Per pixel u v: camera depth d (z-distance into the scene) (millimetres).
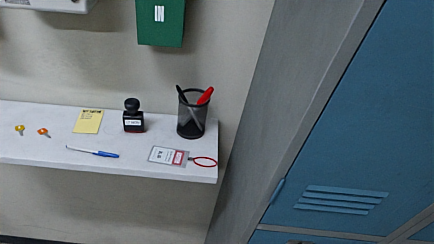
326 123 338
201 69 655
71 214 1274
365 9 241
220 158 882
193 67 653
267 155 463
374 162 379
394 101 305
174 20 512
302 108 339
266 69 532
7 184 1135
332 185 424
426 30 249
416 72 278
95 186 1078
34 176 1070
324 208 470
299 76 360
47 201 1206
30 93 764
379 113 319
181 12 500
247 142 628
